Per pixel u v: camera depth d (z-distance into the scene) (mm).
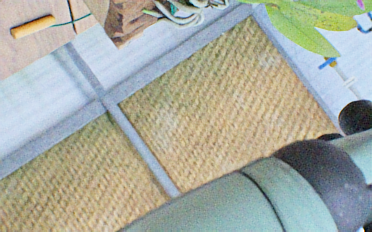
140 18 510
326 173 94
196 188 94
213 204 86
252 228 83
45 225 2256
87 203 2303
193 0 462
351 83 2435
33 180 2287
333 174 94
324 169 95
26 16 653
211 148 2452
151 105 2457
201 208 86
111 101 2364
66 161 2328
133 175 2363
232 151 2456
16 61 758
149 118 2434
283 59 2614
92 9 557
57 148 2341
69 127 2355
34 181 2288
